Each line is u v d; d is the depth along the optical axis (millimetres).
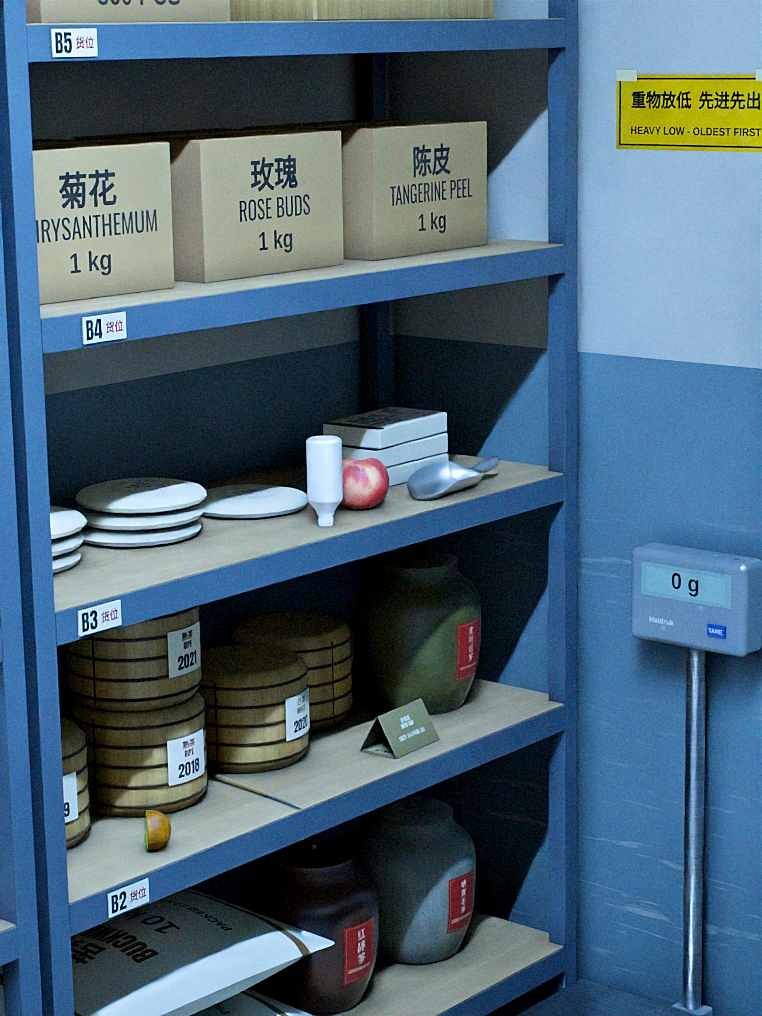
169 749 3275
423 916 3789
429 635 3702
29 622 2870
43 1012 2990
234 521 3406
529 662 3973
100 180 2991
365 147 3408
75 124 3403
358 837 4145
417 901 3782
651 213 3649
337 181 3356
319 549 3274
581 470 3828
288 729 3482
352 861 3651
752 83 3488
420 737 3602
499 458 3938
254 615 3850
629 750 3864
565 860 3876
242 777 3467
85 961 3252
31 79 3326
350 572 4034
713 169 3560
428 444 3703
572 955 3930
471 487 3630
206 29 2969
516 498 3635
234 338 3728
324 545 3282
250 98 3687
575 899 3915
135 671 3238
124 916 3400
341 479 3348
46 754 2907
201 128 3609
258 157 3219
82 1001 3169
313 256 3336
